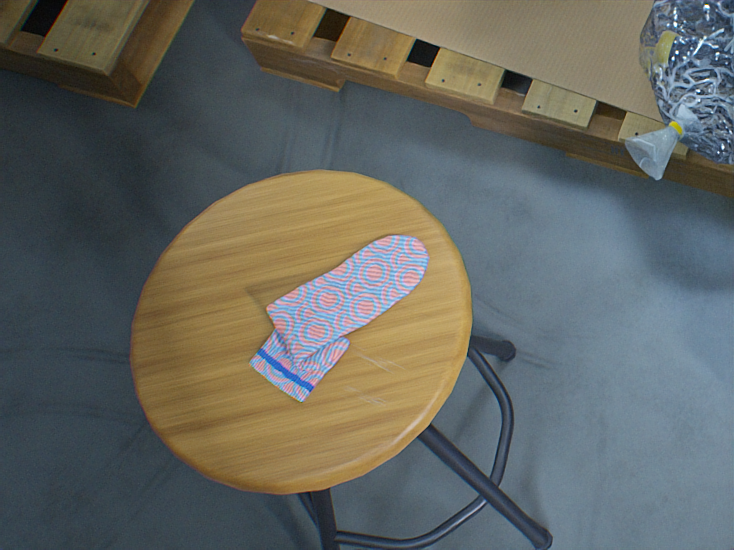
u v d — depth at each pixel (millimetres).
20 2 1972
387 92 2042
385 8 1966
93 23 1956
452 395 1820
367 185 1242
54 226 1935
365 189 1240
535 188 1967
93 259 1911
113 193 1960
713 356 1848
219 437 1131
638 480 1767
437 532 1543
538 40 1942
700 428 1800
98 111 2024
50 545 1724
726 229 1938
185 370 1158
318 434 1132
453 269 1204
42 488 1759
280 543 1727
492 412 1809
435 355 1166
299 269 1201
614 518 1744
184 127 2012
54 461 1775
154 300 1188
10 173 1974
